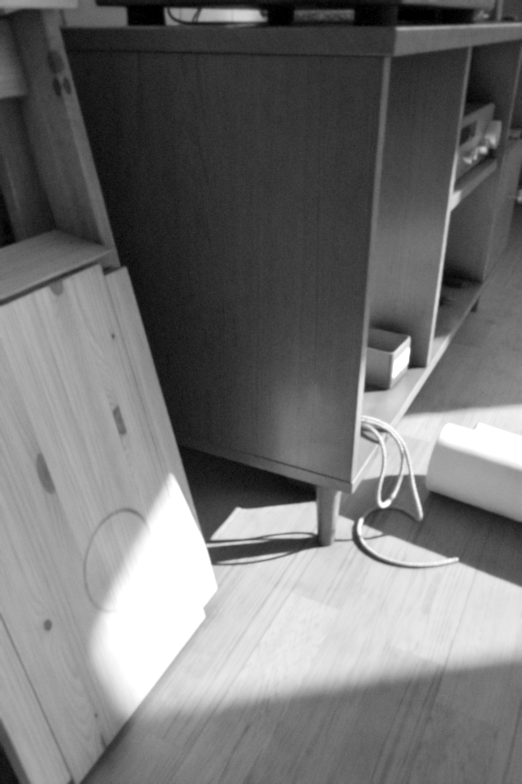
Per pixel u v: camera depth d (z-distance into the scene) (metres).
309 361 0.751
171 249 0.771
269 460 0.840
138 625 0.701
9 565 0.558
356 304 0.695
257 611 0.820
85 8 0.831
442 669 0.747
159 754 0.661
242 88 0.652
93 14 0.845
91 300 0.636
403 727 0.686
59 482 0.604
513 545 0.923
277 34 0.612
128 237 0.792
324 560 0.898
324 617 0.812
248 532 0.947
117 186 0.768
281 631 0.794
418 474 1.068
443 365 1.406
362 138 0.621
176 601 0.757
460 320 1.238
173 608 0.752
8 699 0.559
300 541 0.931
